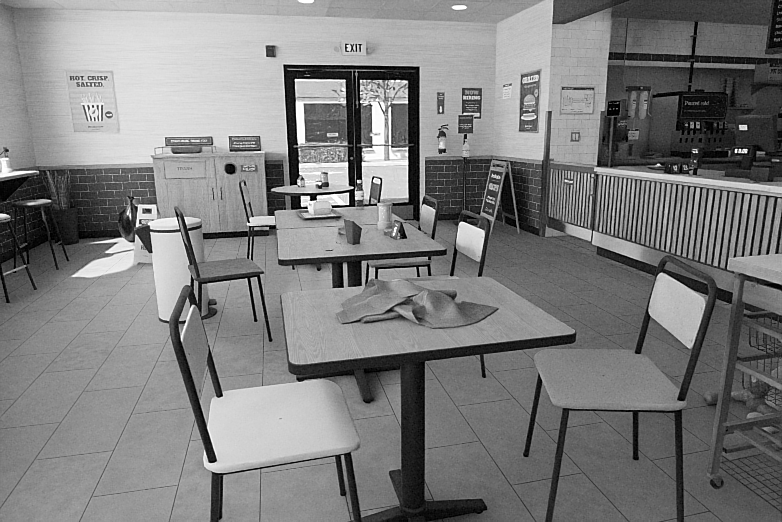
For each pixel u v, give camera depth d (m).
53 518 1.786
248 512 1.815
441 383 2.741
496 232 6.817
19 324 3.656
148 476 2.010
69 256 5.726
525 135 6.729
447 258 5.446
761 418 1.856
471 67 7.388
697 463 2.050
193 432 2.309
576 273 4.820
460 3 6.172
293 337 1.384
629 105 7.221
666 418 2.376
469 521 1.763
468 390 2.663
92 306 4.032
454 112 7.476
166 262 3.547
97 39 6.275
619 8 6.466
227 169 6.923
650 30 7.131
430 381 2.764
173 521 1.773
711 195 3.953
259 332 3.472
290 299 1.701
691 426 2.308
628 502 1.841
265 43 6.712
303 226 3.033
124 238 6.400
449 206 7.764
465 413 2.445
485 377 2.798
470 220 7.758
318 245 2.515
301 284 4.566
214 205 6.450
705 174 4.353
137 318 3.758
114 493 1.914
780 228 3.434
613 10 6.574
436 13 6.685
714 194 3.943
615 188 5.069
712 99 6.907
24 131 6.155
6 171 5.392
